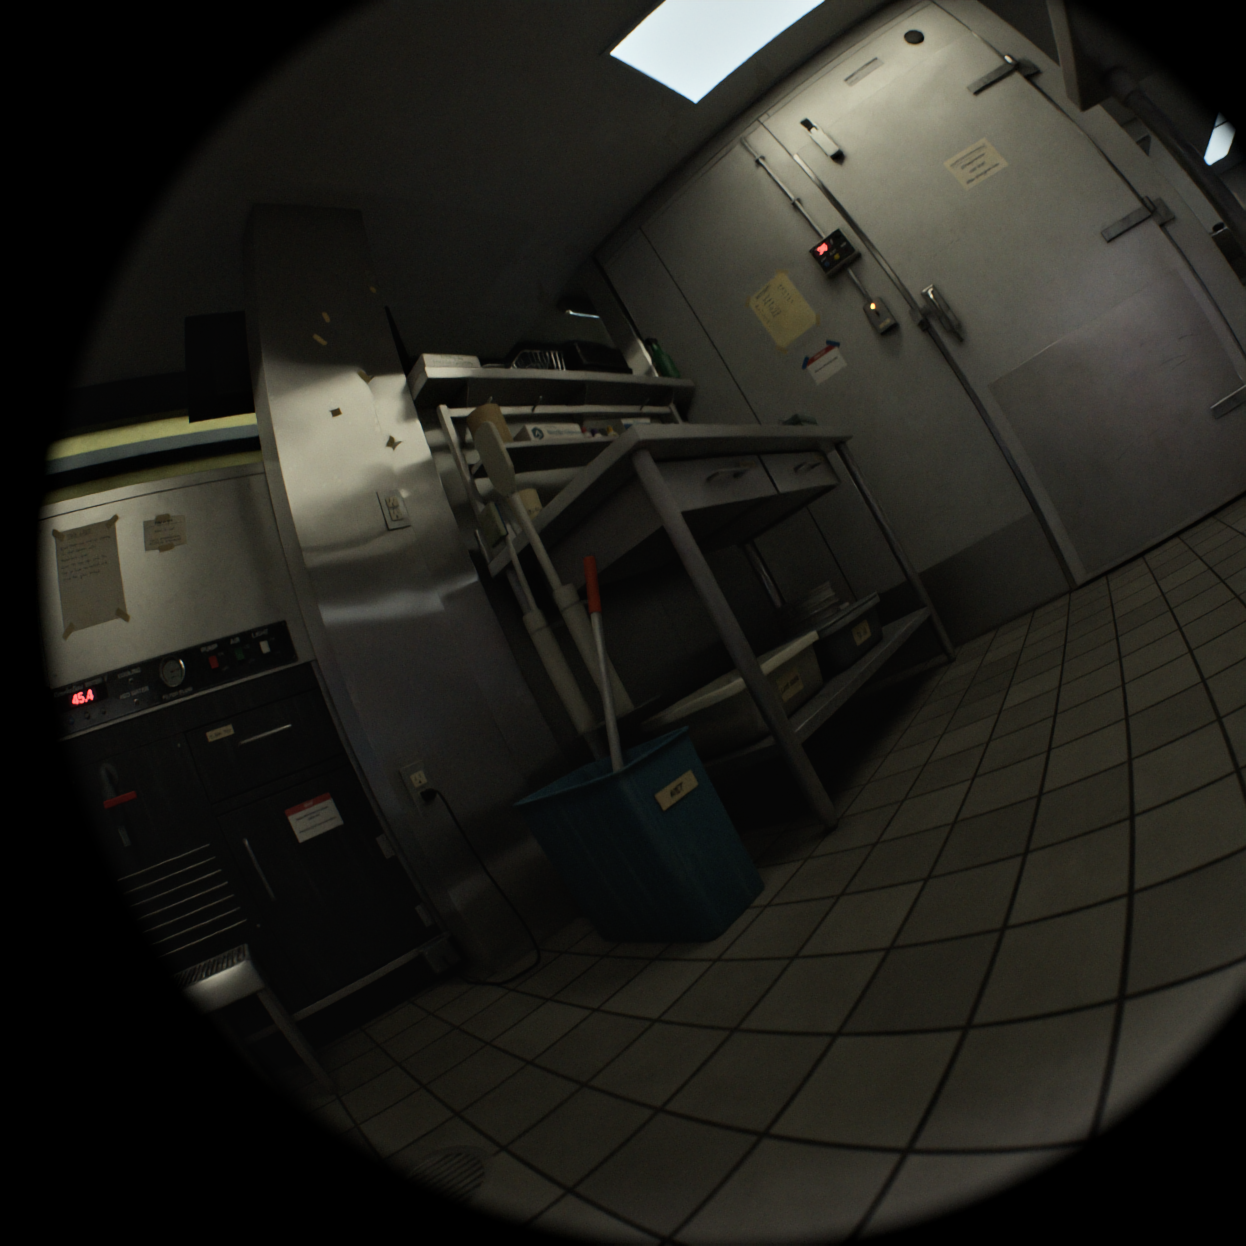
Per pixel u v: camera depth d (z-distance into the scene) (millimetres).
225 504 1187
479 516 1431
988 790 923
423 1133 475
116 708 784
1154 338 1518
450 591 1457
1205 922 335
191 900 750
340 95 1164
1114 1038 290
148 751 820
